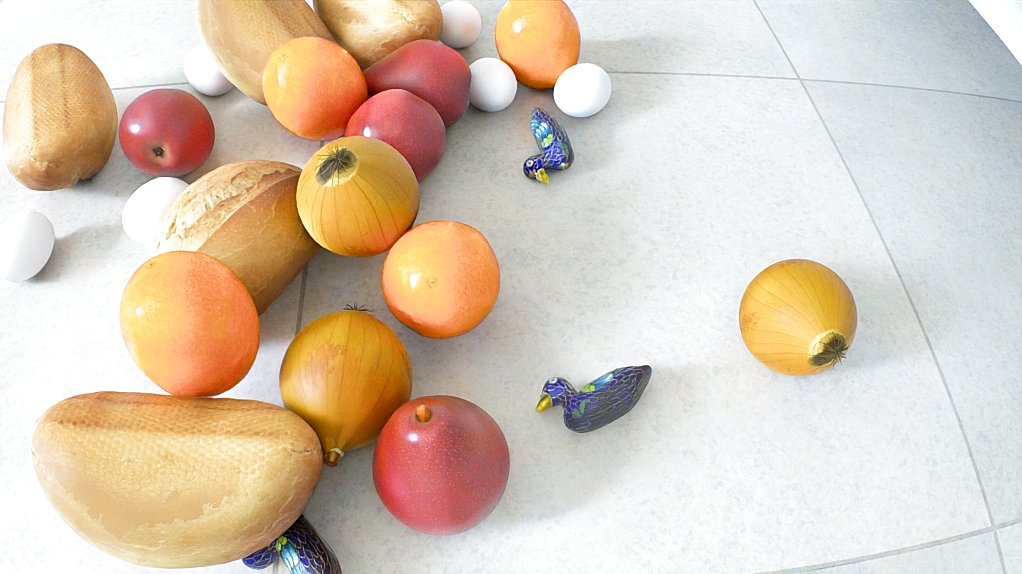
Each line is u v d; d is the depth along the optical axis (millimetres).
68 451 299
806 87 637
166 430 320
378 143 411
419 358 445
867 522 385
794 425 424
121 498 297
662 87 622
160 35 652
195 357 338
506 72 557
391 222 406
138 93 597
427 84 516
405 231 423
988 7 532
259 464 316
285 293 471
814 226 528
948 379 447
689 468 406
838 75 655
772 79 641
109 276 473
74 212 509
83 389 419
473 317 409
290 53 466
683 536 381
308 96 470
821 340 387
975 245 525
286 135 565
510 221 517
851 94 637
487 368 443
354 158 390
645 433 419
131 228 464
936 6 775
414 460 325
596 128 583
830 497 395
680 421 424
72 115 473
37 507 369
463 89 532
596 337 459
